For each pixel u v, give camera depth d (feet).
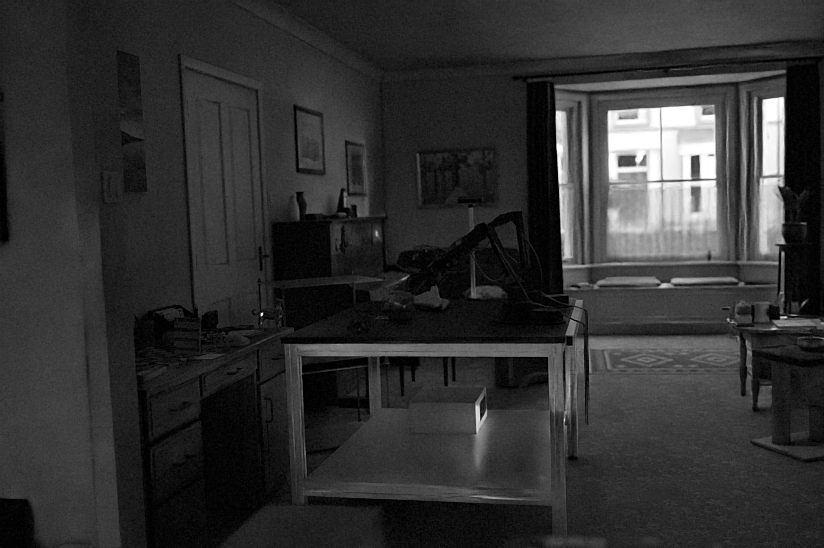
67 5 7.412
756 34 23.299
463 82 27.028
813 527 11.017
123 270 8.041
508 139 26.889
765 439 14.745
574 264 28.294
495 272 26.567
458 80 27.055
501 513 11.931
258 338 12.487
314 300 17.982
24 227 7.671
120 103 12.238
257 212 17.364
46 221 7.621
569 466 13.920
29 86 7.543
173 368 10.308
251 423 12.323
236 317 16.253
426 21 20.073
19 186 7.647
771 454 14.152
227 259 15.967
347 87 23.907
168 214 13.723
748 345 24.362
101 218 7.699
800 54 24.951
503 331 10.851
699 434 15.495
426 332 11.014
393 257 27.975
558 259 26.517
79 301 7.620
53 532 7.876
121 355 7.978
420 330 11.210
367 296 17.736
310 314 18.026
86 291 7.630
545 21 20.576
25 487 7.897
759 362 17.330
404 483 10.924
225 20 16.012
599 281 27.979
